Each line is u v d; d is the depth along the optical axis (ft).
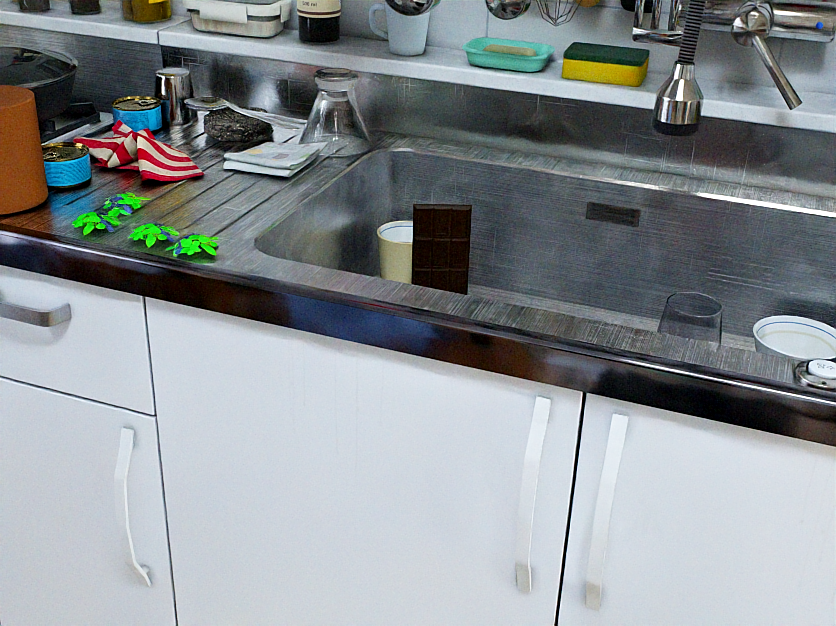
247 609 4.140
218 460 3.843
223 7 4.911
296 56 4.865
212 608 4.215
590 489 3.298
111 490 4.131
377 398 3.451
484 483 3.441
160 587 4.278
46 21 5.290
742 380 2.916
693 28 3.628
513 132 4.665
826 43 4.350
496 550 3.545
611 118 4.477
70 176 4.084
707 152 4.390
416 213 4.246
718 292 4.437
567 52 4.449
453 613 3.743
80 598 4.506
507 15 4.134
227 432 3.766
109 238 3.699
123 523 4.008
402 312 3.222
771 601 3.231
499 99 4.623
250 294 3.395
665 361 2.998
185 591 4.231
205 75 5.117
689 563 3.281
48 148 4.180
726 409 2.952
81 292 3.732
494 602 3.649
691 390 2.967
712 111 4.285
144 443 3.947
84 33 5.238
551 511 3.390
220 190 4.151
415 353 3.258
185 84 4.843
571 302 4.689
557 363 3.088
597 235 4.530
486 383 3.269
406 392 3.397
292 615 4.059
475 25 4.860
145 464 3.995
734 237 4.316
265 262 3.560
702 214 4.326
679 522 3.230
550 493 3.361
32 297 3.832
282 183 4.243
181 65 5.143
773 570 3.181
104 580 4.392
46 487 4.269
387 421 3.477
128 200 3.910
